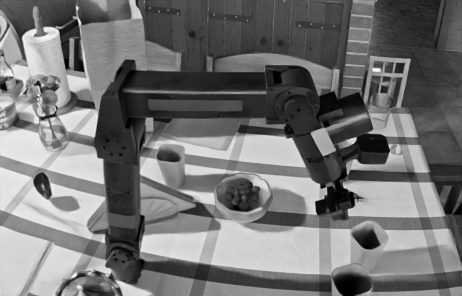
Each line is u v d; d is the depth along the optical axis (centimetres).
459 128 243.6
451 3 356.6
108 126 40.3
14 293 40.9
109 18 99.8
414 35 405.0
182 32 198.3
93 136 87.6
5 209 56.9
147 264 56.8
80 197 67.4
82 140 84.9
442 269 64.6
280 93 46.0
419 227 75.6
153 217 66.7
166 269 56.8
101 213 60.5
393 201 83.3
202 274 57.7
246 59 125.3
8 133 78.5
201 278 56.8
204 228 68.4
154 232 64.4
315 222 74.8
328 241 70.1
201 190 78.6
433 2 540.0
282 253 65.7
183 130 97.4
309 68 126.9
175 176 75.4
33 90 70.8
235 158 91.4
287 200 80.2
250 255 64.0
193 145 93.4
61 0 150.8
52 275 47.7
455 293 58.8
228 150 94.0
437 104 272.1
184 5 193.5
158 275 55.1
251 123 107.1
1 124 78.1
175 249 61.7
